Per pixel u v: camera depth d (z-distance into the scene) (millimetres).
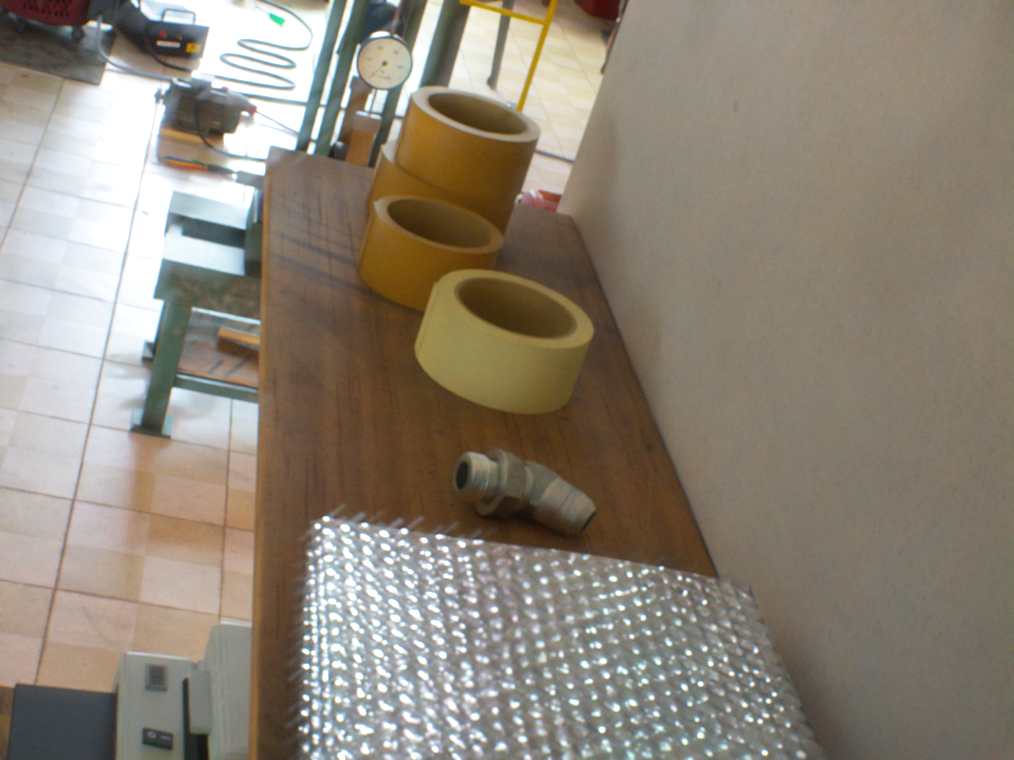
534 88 6922
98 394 3627
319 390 951
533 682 761
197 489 3410
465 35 7352
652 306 1113
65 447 3399
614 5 8460
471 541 855
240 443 3626
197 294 3422
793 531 825
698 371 1002
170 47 5808
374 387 975
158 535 3222
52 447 3384
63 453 3377
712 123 1074
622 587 860
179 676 1478
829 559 780
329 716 695
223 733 1359
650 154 1190
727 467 926
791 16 977
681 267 1073
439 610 790
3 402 3479
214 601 3088
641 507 944
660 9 1243
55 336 3799
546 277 1215
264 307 1035
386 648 750
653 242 1140
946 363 712
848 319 815
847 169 854
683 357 1033
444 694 733
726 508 915
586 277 1240
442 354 1001
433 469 910
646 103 1227
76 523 3174
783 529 837
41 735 1390
